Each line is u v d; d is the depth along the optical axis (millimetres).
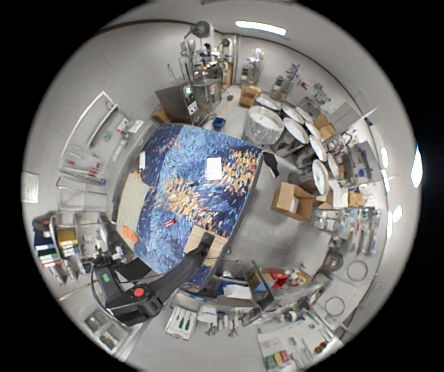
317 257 991
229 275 836
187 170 488
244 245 1171
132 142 543
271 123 1021
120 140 558
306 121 1032
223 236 424
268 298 367
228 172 486
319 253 1011
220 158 500
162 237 413
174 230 425
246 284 595
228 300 336
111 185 460
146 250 385
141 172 488
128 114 574
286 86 1147
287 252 1111
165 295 83
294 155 1345
